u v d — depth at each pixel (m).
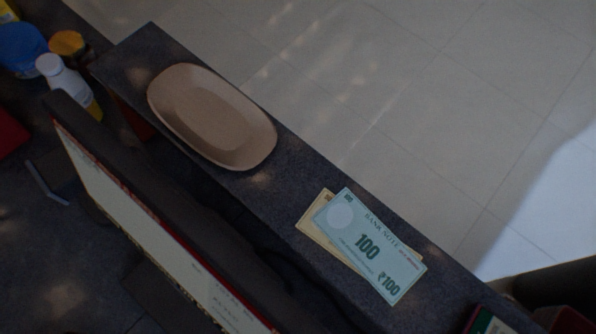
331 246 0.481
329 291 0.672
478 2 2.231
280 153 0.529
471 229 1.676
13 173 0.726
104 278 0.660
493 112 1.929
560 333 1.230
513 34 2.146
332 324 0.650
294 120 1.846
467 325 0.444
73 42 0.742
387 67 2.005
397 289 0.464
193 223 0.331
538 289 1.417
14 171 0.728
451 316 0.456
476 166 1.801
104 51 0.850
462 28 2.143
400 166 1.779
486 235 1.669
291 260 0.690
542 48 2.116
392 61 2.023
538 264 1.630
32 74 0.803
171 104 0.546
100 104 0.796
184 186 0.734
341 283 0.464
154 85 0.545
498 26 2.164
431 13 2.176
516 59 2.075
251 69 1.952
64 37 0.745
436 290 0.467
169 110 0.539
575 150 1.866
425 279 0.472
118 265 0.670
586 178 1.808
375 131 1.847
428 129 1.868
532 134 1.889
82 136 0.358
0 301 0.637
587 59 2.102
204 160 0.519
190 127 0.534
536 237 1.678
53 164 0.558
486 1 2.237
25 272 0.657
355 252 0.479
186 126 0.533
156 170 0.400
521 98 1.973
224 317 0.420
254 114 0.541
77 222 0.696
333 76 1.963
